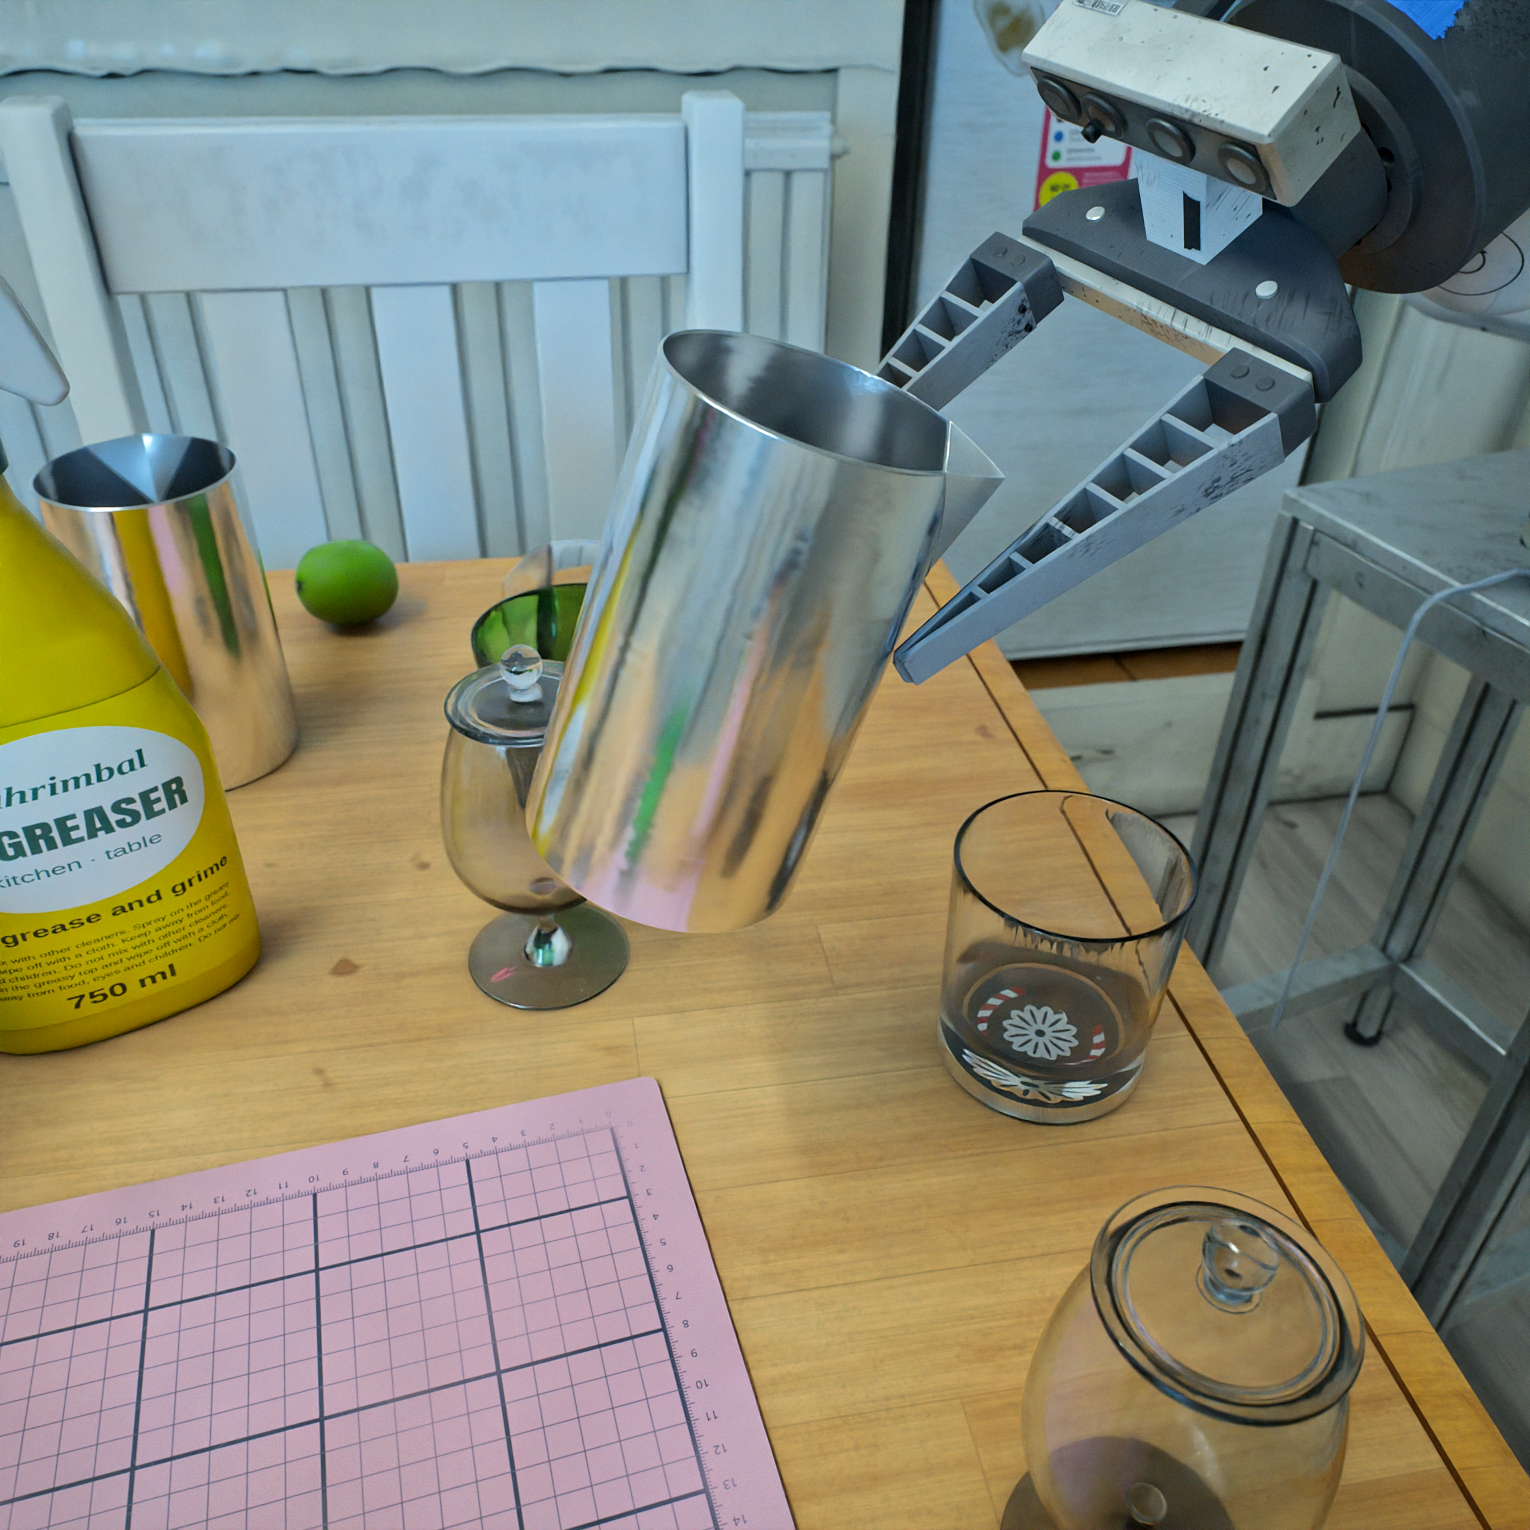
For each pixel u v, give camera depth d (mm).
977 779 645
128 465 610
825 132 1193
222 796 485
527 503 1337
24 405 1189
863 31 1239
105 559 549
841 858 593
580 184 792
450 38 1175
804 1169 453
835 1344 400
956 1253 427
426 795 625
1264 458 345
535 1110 468
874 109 1279
